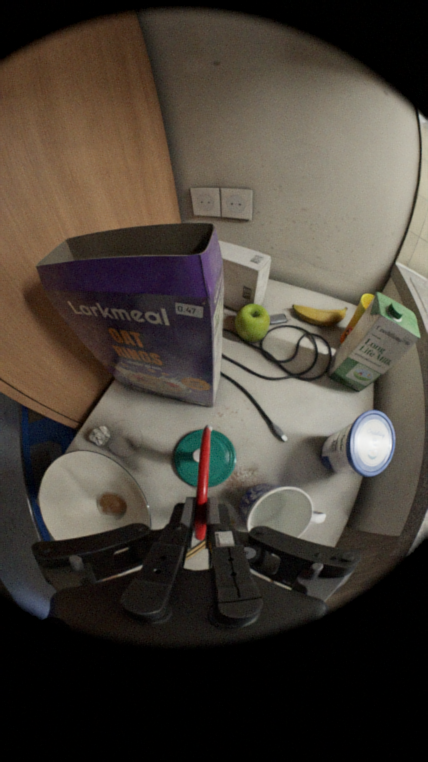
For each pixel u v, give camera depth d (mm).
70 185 217
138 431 318
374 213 239
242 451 270
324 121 157
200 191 436
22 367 240
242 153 315
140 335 192
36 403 274
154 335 184
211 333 157
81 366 359
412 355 182
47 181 182
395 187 156
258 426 292
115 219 323
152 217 412
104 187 271
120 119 213
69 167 199
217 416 318
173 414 332
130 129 244
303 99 138
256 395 329
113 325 192
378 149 123
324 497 179
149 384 314
